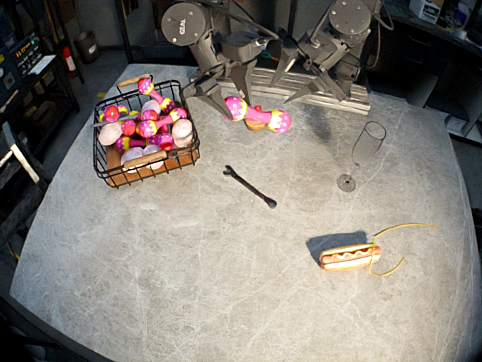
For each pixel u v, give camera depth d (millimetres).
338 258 543
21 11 1299
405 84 2018
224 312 505
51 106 1656
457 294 507
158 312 489
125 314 474
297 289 544
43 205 607
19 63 1185
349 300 526
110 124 665
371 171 748
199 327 479
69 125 1755
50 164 1525
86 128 794
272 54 1950
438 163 782
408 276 555
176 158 692
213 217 641
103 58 2327
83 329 428
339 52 411
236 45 346
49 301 448
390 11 1233
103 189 662
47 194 631
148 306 495
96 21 2127
